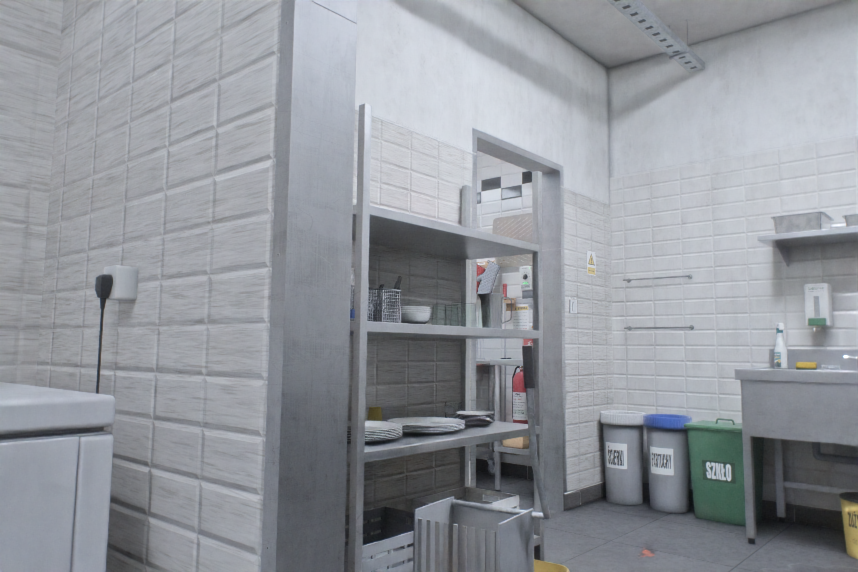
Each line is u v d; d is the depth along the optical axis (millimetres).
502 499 3037
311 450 1176
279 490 1120
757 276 4053
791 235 3637
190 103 1435
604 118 4753
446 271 3305
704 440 3847
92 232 1717
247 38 1307
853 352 3676
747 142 4159
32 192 1911
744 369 3406
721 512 3771
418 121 3213
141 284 1512
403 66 3155
